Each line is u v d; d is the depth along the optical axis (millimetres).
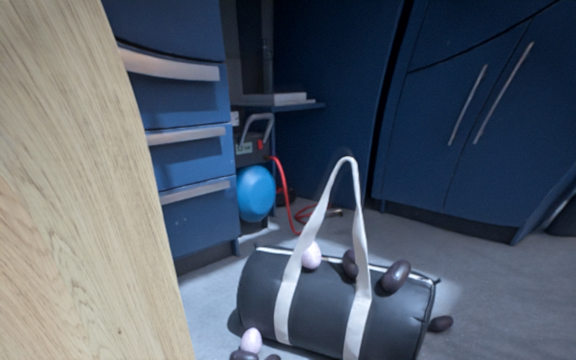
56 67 412
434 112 1439
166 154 993
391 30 1428
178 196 1054
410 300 699
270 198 1515
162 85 912
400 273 680
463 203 1499
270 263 829
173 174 1039
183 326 710
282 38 1741
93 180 463
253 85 1798
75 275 506
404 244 1492
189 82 954
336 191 1907
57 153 428
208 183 1133
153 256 587
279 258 832
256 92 1826
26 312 480
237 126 1437
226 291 1194
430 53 1407
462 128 1398
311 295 774
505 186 1379
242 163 1393
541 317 1022
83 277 517
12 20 395
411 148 1547
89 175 457
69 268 495
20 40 398
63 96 418
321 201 688
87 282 525
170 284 640
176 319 689
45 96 411
